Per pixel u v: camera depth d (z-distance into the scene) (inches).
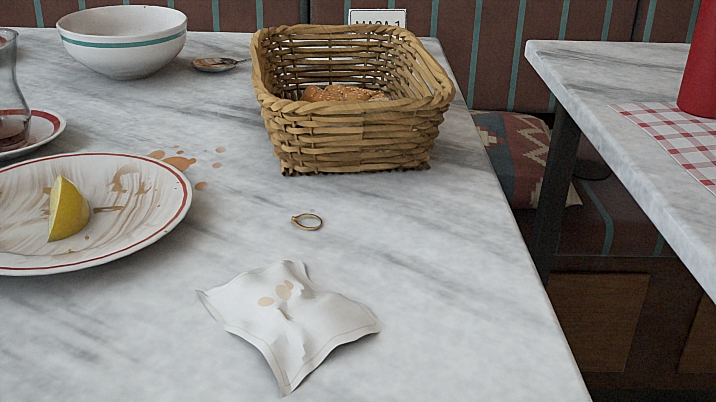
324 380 13.79
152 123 25.17
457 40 53.03
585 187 46.99
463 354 14.59
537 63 34.58
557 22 52.60
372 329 15.07
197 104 26.98
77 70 30.17
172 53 28.73
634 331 47.81
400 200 20.53
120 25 31.41
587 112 27.63
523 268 17.53
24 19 51.84
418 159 22.15
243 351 14.48
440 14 52.21
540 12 52.28
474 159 23.22
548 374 14.13
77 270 16.89
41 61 31.13
